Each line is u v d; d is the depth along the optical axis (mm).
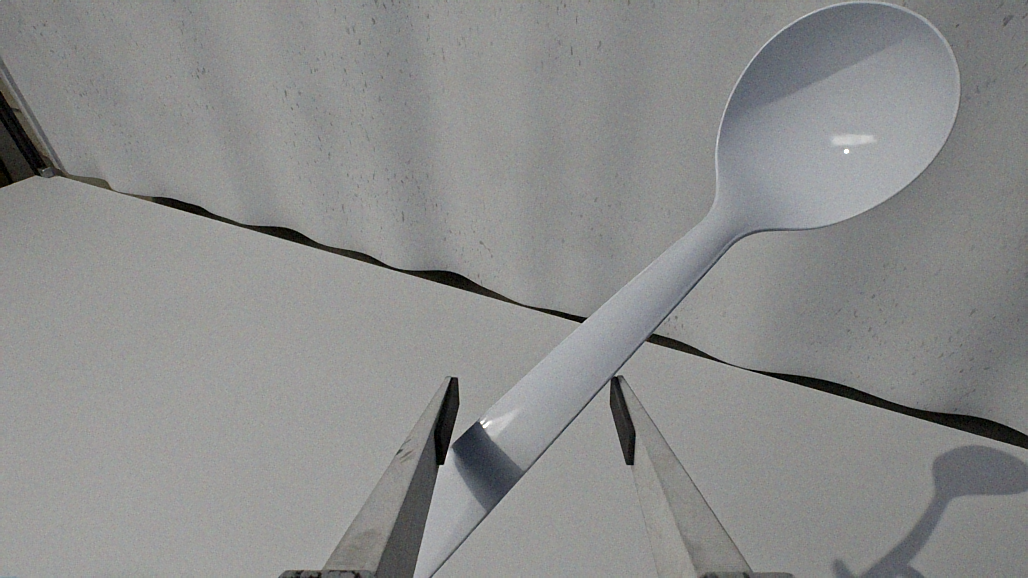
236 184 854
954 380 530
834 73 192
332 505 486
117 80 851
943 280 483
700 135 503
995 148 414
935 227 463
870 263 502
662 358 630
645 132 525
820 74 194
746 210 188
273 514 480
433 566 154
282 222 888
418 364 629
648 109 510
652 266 168
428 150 665
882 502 479
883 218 473
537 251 655
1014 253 443
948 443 529
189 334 679
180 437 550
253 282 768
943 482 494
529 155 581
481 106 585
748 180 200
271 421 565
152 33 741
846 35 181
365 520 99
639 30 471
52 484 508
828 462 513
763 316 567
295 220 866
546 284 683
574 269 653
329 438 546
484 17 525
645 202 569
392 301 727
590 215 598
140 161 948
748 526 464
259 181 844
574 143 554
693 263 169
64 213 947
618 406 150
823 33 183
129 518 479
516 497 489
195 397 594
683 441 536
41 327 695
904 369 545
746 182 199
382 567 89
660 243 589
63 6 792
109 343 668
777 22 425
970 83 396
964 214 448
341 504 487
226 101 765
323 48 633
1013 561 436
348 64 623
